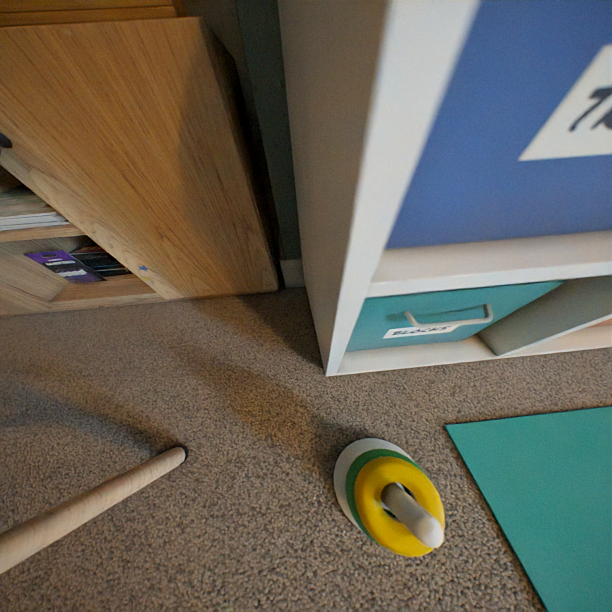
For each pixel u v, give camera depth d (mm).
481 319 242
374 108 54
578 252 144
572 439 317
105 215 319
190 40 186
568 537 250
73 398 403
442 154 100
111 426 364
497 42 71
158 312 559
